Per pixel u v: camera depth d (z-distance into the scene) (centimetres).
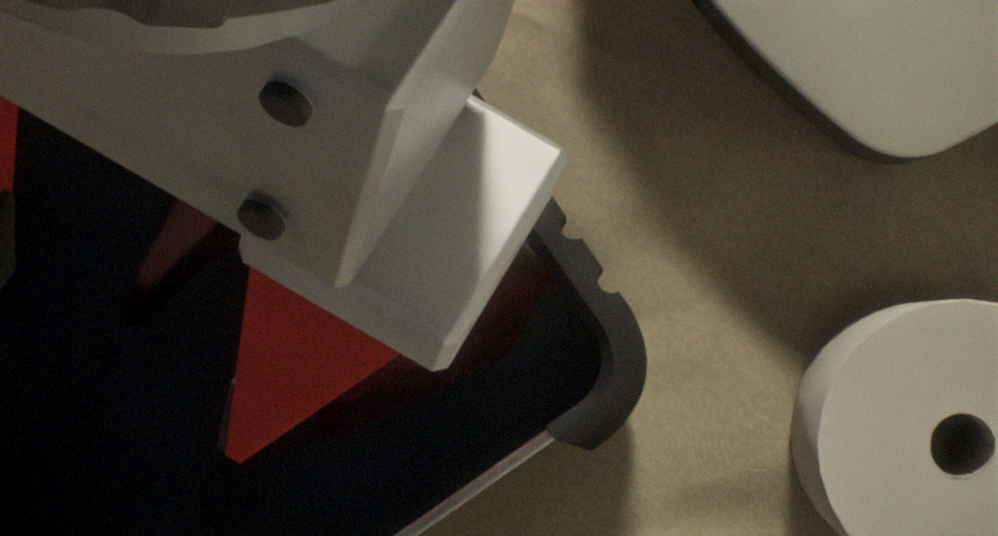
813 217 53.0
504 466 49.3
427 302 31.2
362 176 27.4
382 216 29.6
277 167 28.3
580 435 49.1
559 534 53.0
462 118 32.3
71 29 25.1
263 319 34.9
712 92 53.1
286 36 25.7
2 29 28.9
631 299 53.1
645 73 53.2
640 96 53.2
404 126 26.8
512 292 49.6
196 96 27.8
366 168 27.2
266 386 37.6
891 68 49.6
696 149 53.1
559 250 49.2
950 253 53.0
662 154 53.1
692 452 53.0
